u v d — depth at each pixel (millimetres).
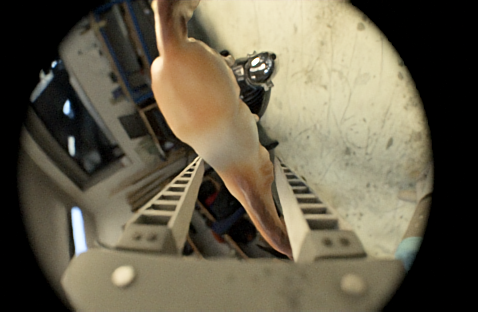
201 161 143
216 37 593
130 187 2862
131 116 2196
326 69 373
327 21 310
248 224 2288
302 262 56
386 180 392
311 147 539
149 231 77
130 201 2653
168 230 78
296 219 88
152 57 2129
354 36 288
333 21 301
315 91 427
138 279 52
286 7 355
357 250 65
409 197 311
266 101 293
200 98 95
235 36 525
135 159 2683
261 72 223
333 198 576
